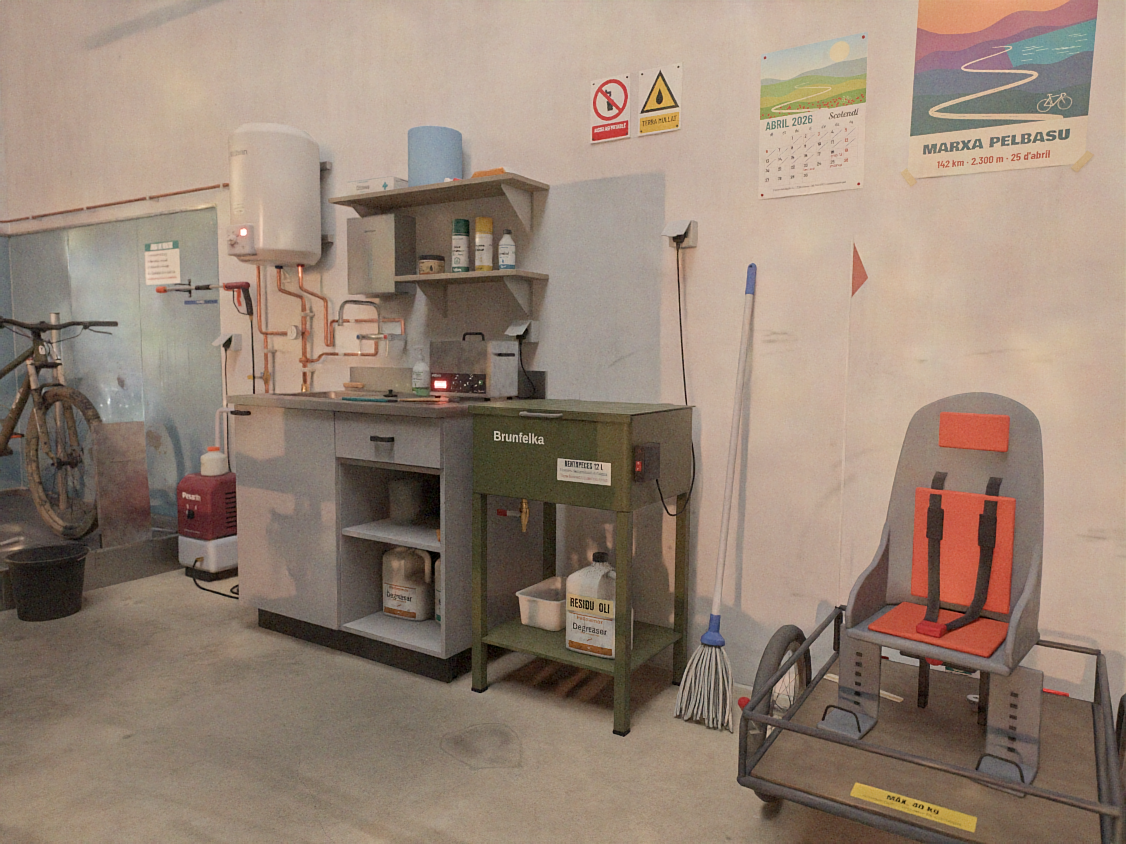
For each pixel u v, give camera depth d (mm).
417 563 2768
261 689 2439
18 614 3045
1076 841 1309
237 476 2894
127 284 4210
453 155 2826
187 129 3848
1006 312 2046
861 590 1692
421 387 2926
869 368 2235
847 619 1663
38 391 3748
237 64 3615
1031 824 1355
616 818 1780
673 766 2006
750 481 2445
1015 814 1383
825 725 1678
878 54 2168
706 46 2426
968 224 2079
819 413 2318
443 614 2422
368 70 3184
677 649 2483
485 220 2784
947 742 1636
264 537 2834
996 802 1419
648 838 1708
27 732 2159
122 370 4294
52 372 4407
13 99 4729
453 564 2440
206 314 3860
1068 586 2015
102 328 4372
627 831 1732
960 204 2086
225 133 3695
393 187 2950
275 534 2800
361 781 1923
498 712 2296
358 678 2526
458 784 1913
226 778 1933
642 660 2250
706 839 1707
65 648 2762
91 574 3419
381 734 2159
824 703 1811
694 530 2557
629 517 2113
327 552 2659
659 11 2500
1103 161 1917
